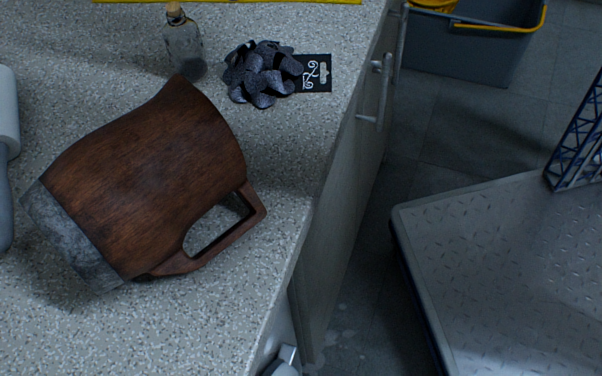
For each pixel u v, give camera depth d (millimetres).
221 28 744
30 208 497
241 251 598
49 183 504
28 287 592
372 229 1590
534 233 1362
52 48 744
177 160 519
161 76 713
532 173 1437
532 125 1719
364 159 1206
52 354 558
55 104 701
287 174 638
